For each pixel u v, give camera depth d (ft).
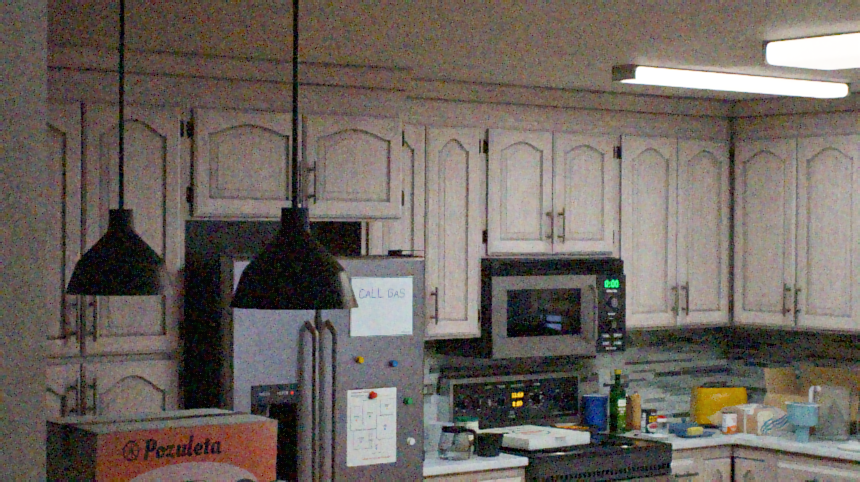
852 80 22.570
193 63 19.543
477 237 23.360
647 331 26.832
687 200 25.788
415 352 20.744
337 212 20.796
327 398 19.977
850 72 21.411
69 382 18.688
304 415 19.786
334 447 19.807
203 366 19.664
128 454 13.372
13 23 7.071
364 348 20.287
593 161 24.619
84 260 13.074
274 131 20.252
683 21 16.221
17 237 7.094
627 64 20.560
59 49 18.504
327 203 20.706
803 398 25.461
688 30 16.961
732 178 26.444
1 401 7.061
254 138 20.076
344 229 22.570
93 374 18.861
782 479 24.325
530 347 23.685
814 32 17.055
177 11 15.679
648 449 23.743
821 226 24.965
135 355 19.247
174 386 19.473
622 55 19.483
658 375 26.991
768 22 16.252
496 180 23.530
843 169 24.640
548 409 25.176
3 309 7.061
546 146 24.071
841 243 24.672
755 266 25.986
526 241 23.871
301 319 19.745
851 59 17.235
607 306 24.554
